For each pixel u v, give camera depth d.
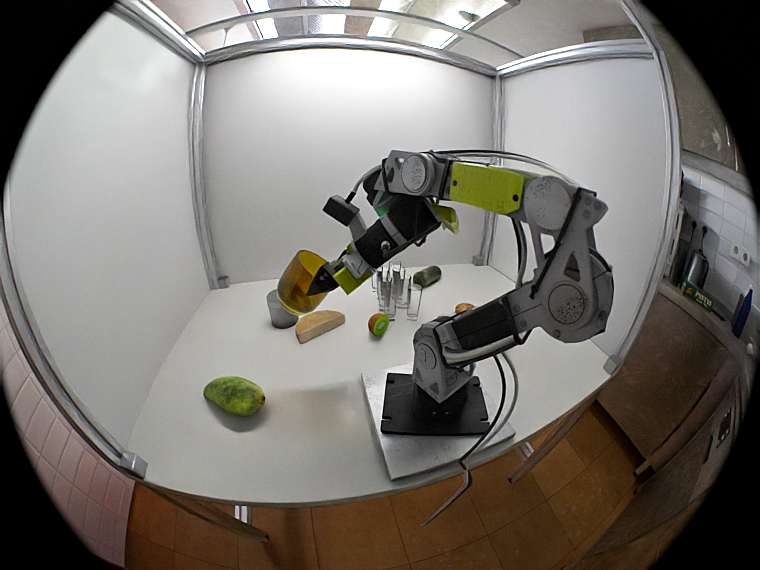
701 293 0.333
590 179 0.463
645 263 0.336
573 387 0.395
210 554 0.372
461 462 0.271
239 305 0.694
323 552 0.527
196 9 0.414
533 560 0.376
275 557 0.465
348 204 0.325
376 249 0.323
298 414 0.377
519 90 0.603
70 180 0.119
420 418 0.347
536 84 0.516
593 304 0.132
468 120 0.755
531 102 0.576
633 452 0.613
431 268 0.840
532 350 0.521
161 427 0.281
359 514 0.699
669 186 0.204
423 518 0.676
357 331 0.603
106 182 0.221
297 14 0.340
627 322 0.401
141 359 0.343
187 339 0.522
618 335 0.430
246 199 0.717
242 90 0.534
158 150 0.382
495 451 0.305
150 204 0.395
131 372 0.298
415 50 0.559
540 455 0.626
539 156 0.635
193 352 0.482
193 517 0.499
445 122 0.746
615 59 0.187
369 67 0.599
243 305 0.695
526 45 0.999
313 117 0.650
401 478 0.274
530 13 0.583
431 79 0.655
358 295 0.769
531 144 0.652
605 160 0.391
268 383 0.434
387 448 0.312
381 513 0.706
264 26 0.648
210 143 0.588
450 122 0.749
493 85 0.681
